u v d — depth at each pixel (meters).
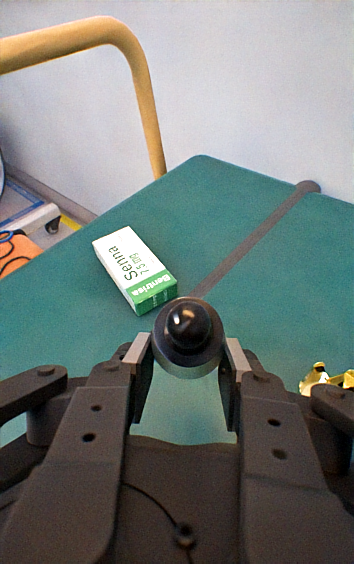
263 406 0.062
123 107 0.753
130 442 0.060
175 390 0.228
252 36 0.462
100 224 0.373
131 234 0.323
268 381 0.084
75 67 0.785
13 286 0.312
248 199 0.386
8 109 1.221
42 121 1.086
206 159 0.464
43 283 0.312
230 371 0.097
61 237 1.333
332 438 0.075
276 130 0.525
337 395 0.076
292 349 0.244
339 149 0.475
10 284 0.315
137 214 0.381
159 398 0.225
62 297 0.298
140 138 0.780
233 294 0.286
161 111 0.677
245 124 0.558
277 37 0.441
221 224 0.356
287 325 0.259
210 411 0.216
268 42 0.453
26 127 1.208
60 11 0.702
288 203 0.372
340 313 0.263
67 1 0.670
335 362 0.234
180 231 0.353
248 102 0.529
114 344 0.258
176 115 0.655
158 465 0.052
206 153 0.662
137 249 0.306
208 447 0.059
